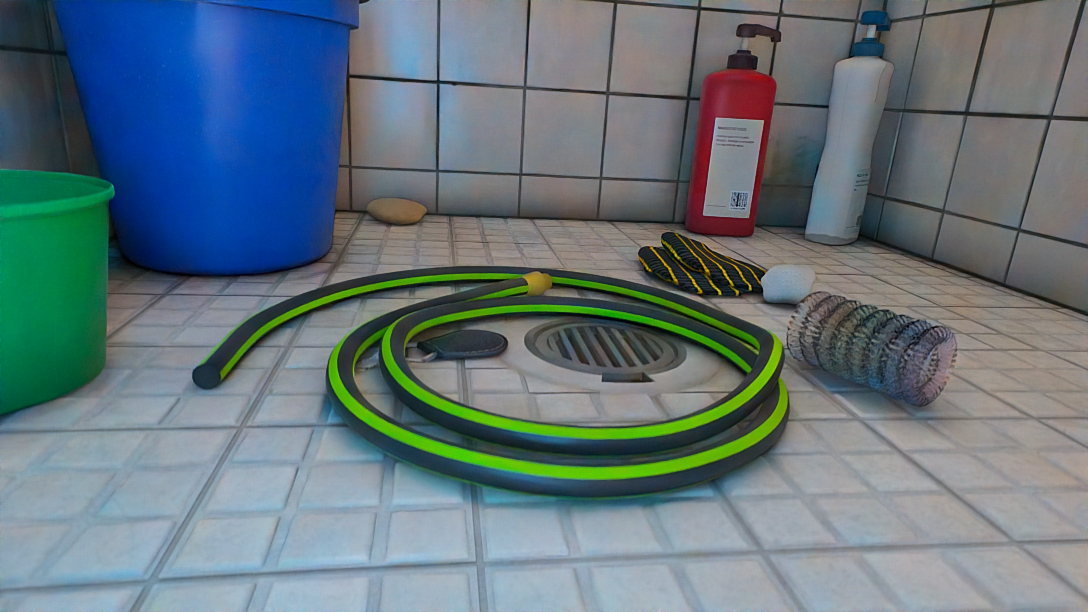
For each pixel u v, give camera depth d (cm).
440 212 94.8
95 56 52.4
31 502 28.0
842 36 95.8
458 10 87.5
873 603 25.2
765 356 40.2
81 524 27.0
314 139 59.9
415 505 29.3
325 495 29.4
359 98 88.9
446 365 44.0
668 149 96.9
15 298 33.1
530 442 33.0
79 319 36.4
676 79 94.2
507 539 27.4
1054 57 69.5
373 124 90.1
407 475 31.2
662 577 25.8
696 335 49.4
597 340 53.6
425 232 83.2
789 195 101.7
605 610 24.0
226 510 28.2
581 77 92.2
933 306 65.6
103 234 37.4
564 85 92.2
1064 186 68.0
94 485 29.3
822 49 95.9
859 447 36.8
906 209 90.1
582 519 29.0
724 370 46.3
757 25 86.6
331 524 27.5
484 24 88.4
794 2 93.4
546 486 29.5
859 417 40.8
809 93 97.5
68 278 35.1
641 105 94.5
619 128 95.0
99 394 37.5
